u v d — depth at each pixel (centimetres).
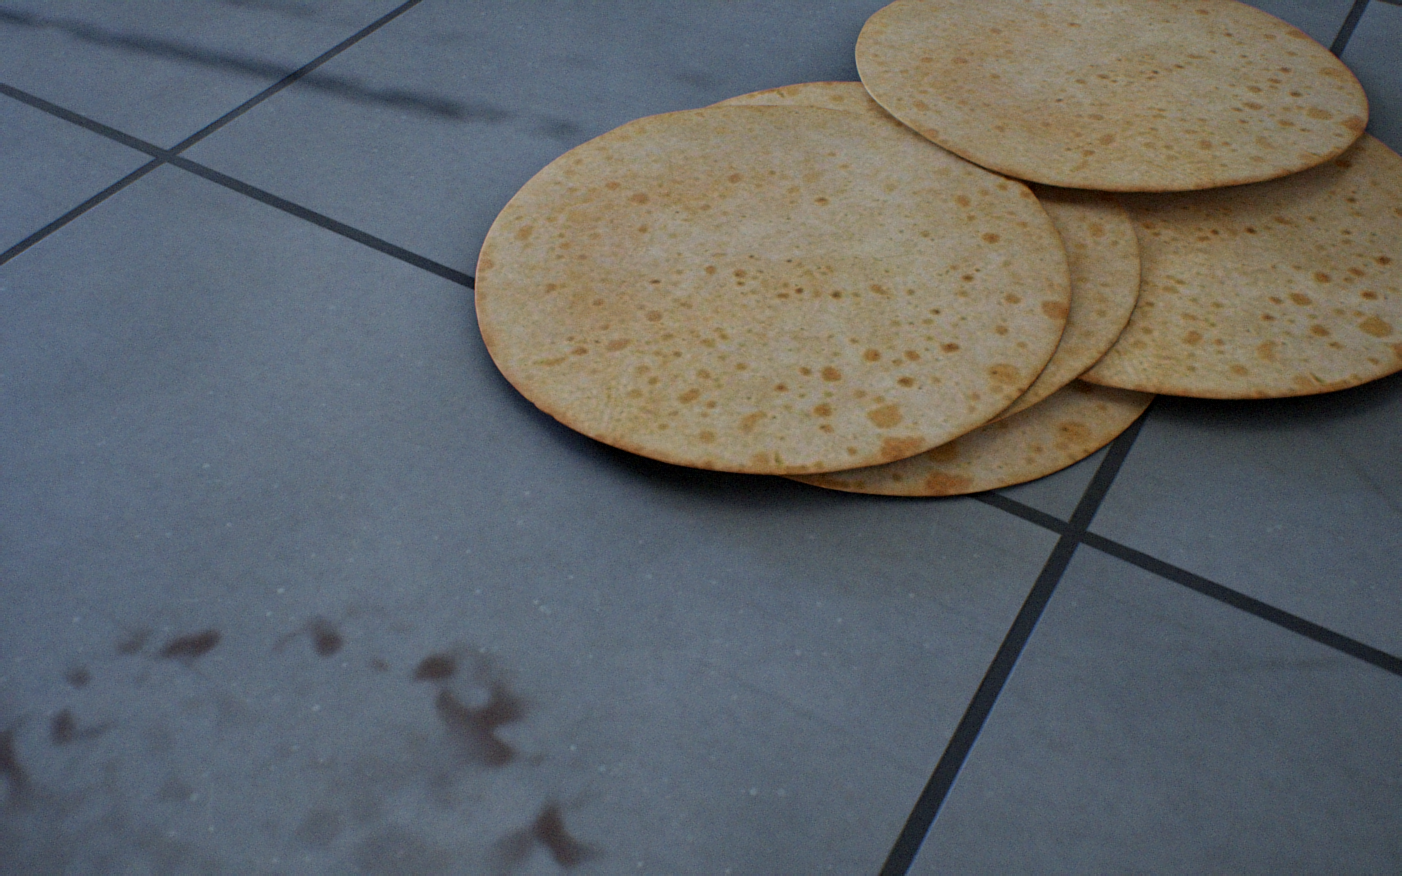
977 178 42.8
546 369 37.3
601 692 30.4
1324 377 36.5
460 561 33.3
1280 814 28.2
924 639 31.4
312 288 41.1
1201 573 32.8
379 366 38.5
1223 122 44.9
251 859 27.7
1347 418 36.6
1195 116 45.2
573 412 35.9
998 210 41.7
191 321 40.0
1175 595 32.3
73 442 36.4
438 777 29.0
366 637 31.6
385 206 44.2
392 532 34.0
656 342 37.7
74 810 28.5
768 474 33.9
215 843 27.9
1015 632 31.5
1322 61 49.1
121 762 29.3
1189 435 36.2
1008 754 29.2
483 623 31.9
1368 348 37.4
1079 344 37.6
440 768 29.1
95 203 44.4
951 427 35.1
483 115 48.2
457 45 51.8
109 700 30.5
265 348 39.1
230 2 54.3
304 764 29.2
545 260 40.7
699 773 28.9
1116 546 33.4
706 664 30.9
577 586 32.6
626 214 42.2
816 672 30.8
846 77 49.8
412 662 31.1
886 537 33.7
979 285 39.2
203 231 43.3
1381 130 46.8
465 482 35.2
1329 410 36.8
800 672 30.8
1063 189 43.1
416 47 51.7
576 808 28.4
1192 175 42.0
